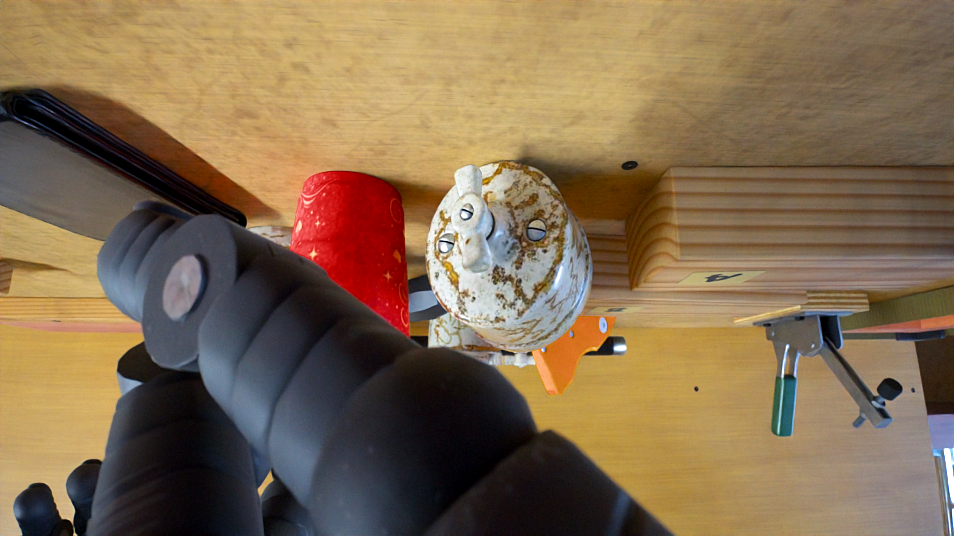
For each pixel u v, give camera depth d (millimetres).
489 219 152
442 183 199
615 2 104
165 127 154
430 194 211
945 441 708
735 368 707
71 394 633
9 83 128
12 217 234
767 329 506
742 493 669
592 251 264
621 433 675
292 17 108
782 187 181
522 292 158
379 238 185
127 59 121
